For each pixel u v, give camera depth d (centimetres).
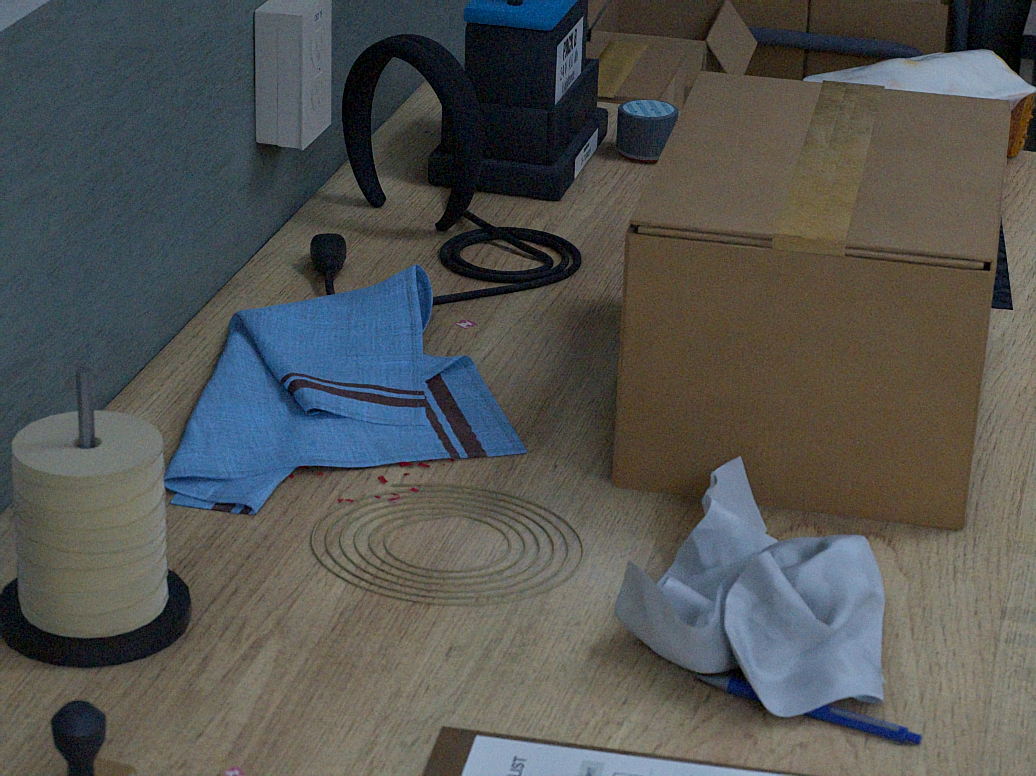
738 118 186.9
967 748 146.9
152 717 146.9
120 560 151.0
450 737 145.5
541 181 225.3
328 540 167.1
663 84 292.1
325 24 209.7
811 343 167.9
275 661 153.0
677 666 154.1
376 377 188.8
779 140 182.7
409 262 211.7
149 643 152.7
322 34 208.9
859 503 172.0
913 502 171.2
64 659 151.5
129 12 180.0
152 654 153.2
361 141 222.3
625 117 234.5
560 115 225.2
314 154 225.8
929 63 235.7
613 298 206.1
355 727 146.7
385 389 187.4
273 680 151.0
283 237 215.8
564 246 215.4
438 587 161.9
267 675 151.5
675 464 173.7
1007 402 190.4
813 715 149.0
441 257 211.7
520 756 143.9
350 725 146.9
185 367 191.1
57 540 149.8
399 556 165.5
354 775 142.2
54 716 134.9
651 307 169.2
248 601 159.5
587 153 233.9
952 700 151.6
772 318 167.7
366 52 215.6
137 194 186.2
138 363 191.1
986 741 147.6
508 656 154.5
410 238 216.6
